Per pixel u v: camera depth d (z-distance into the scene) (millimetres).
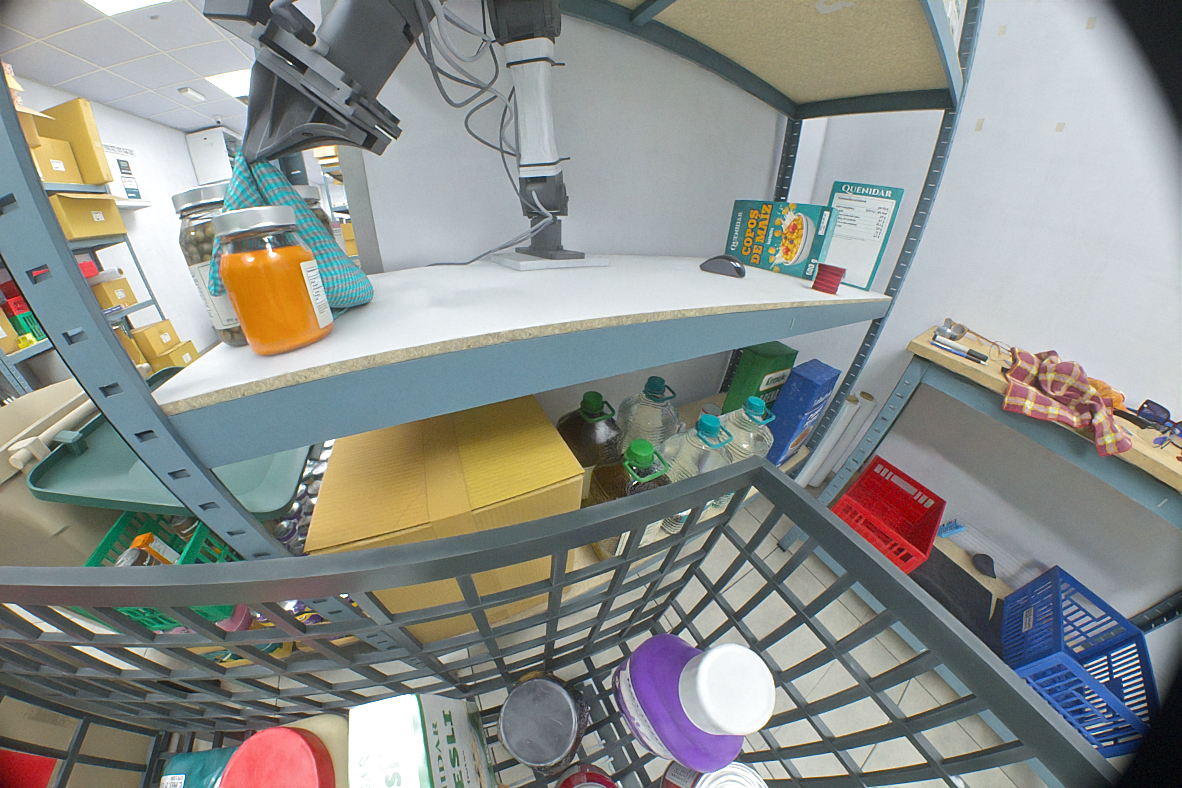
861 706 450
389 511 300
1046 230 319
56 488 210
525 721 166
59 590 55
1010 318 455
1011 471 485
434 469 357
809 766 379
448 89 423
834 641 150
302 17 118
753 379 860
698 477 196
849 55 363
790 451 837
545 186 436
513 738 156
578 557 659
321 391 169
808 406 704
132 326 1631
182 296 2307
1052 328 357
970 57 237
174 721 163
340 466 352
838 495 908
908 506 749
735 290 376
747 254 740
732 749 124
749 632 219
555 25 263
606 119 559
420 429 428
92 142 836
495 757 470
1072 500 322
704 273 504
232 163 2724
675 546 234
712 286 388
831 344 1047
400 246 547
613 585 226
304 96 133
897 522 760
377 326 224
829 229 537
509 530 148
